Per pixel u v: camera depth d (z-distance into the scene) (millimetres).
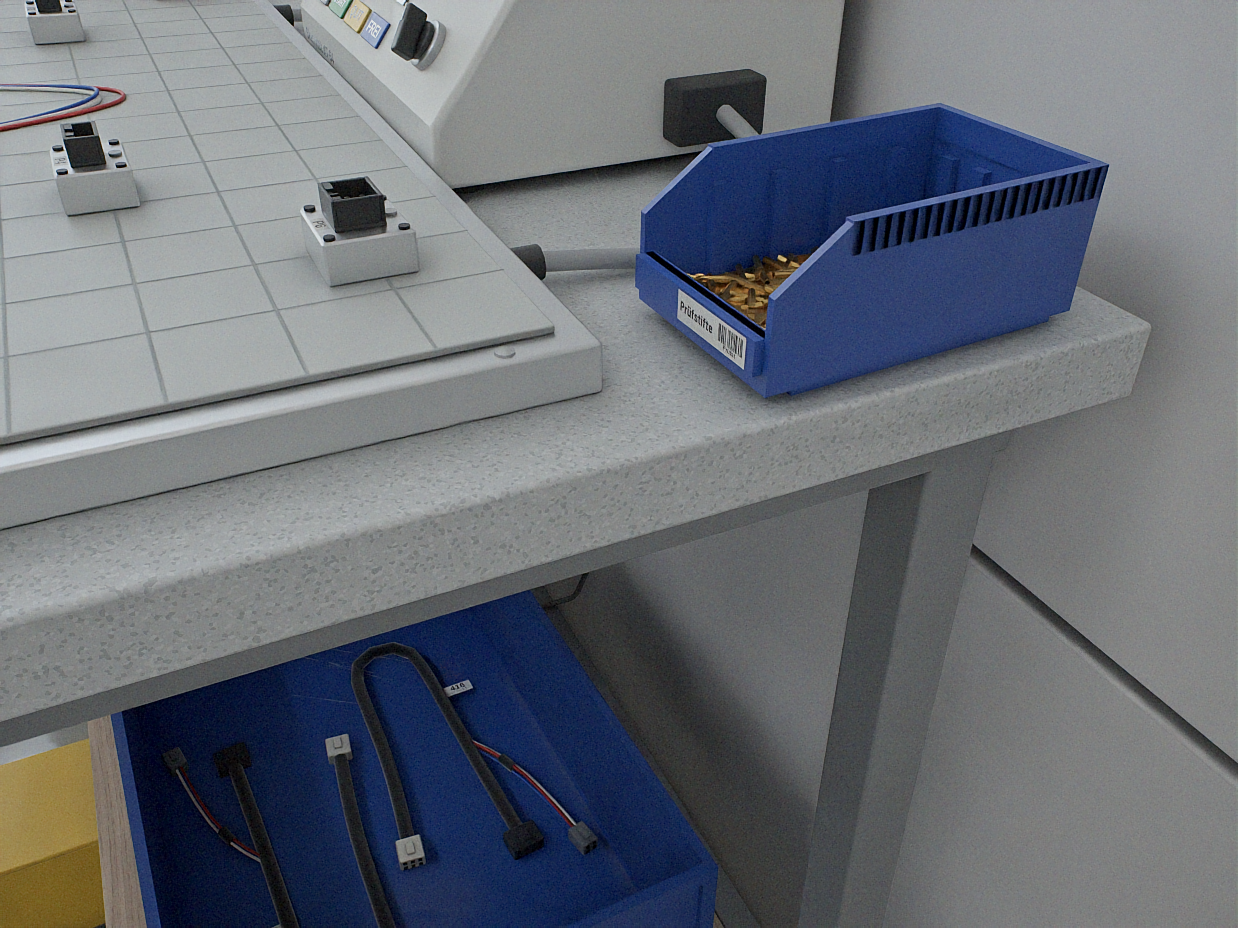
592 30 617
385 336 438
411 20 630
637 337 500
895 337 462
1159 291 544
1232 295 509
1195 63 500
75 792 1191
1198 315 527
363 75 722
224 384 406
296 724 1180
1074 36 555
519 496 402
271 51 807
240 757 1125
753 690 1076
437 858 1043
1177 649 586
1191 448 548
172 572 360
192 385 405
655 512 436
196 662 378
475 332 442
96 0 935
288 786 1112
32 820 1162
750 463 446
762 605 1015
